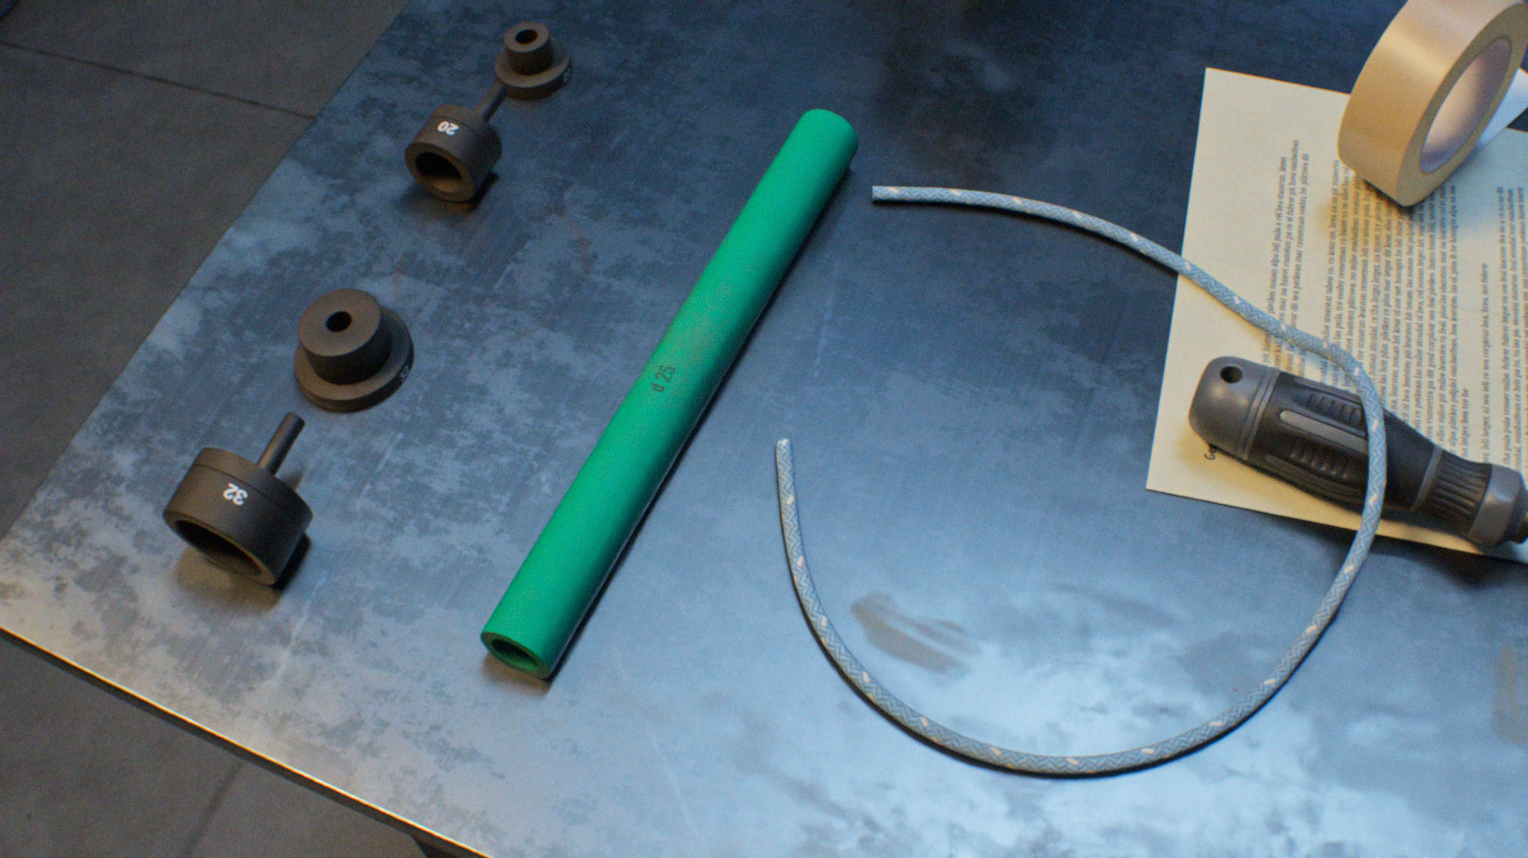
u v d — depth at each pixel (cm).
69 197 185.2
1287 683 47.2
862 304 56.6
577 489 50.1
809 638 49.2
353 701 48.8
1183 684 47.4
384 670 49.4
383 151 62.7
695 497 52.4
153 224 181.2
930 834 45.3
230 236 60.6
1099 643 48.4
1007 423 53.3
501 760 47.4
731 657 49.0
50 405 166.5
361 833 136.5
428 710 48.5
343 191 61.6
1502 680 46.6
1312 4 64.8
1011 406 53.7
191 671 49.7
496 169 61.6
